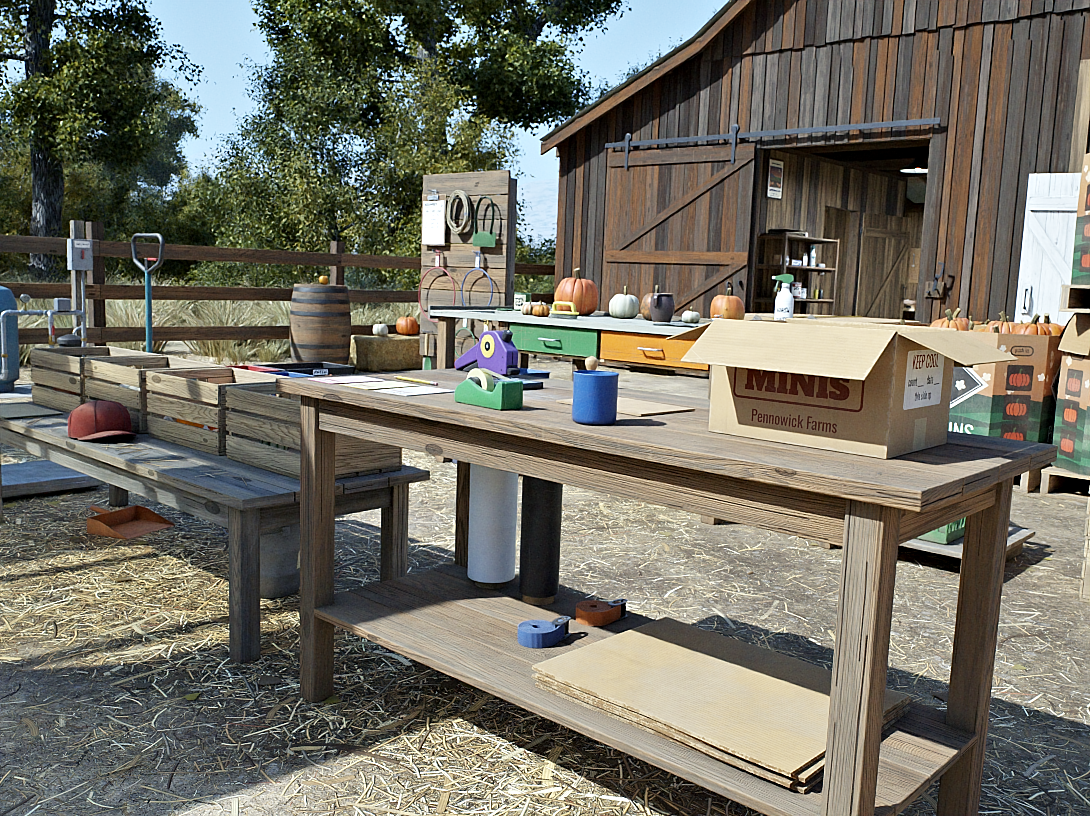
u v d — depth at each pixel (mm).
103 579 3241
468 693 2473
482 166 22705
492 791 2007
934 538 3739
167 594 3120
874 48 9342
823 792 1470
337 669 2589
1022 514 4744
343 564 3513
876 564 1387
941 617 3192
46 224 31309
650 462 1652
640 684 1885
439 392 2156
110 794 1936
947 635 3026
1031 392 5350
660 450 1589
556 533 2416
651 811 1955
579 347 4717
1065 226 8165
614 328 4540
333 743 2184
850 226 13318
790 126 9987
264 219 22915
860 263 13263
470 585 2565
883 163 13321
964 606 1808
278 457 2779
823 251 15033
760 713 1778
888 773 1651
